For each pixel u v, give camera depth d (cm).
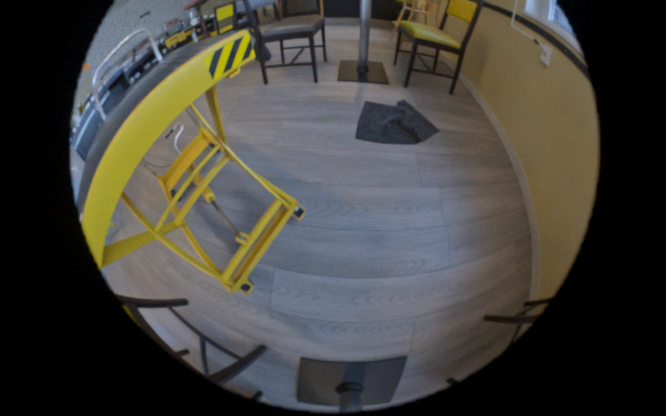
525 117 56.1
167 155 83.5
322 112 99.4
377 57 151.7
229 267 35.0
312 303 41.1
